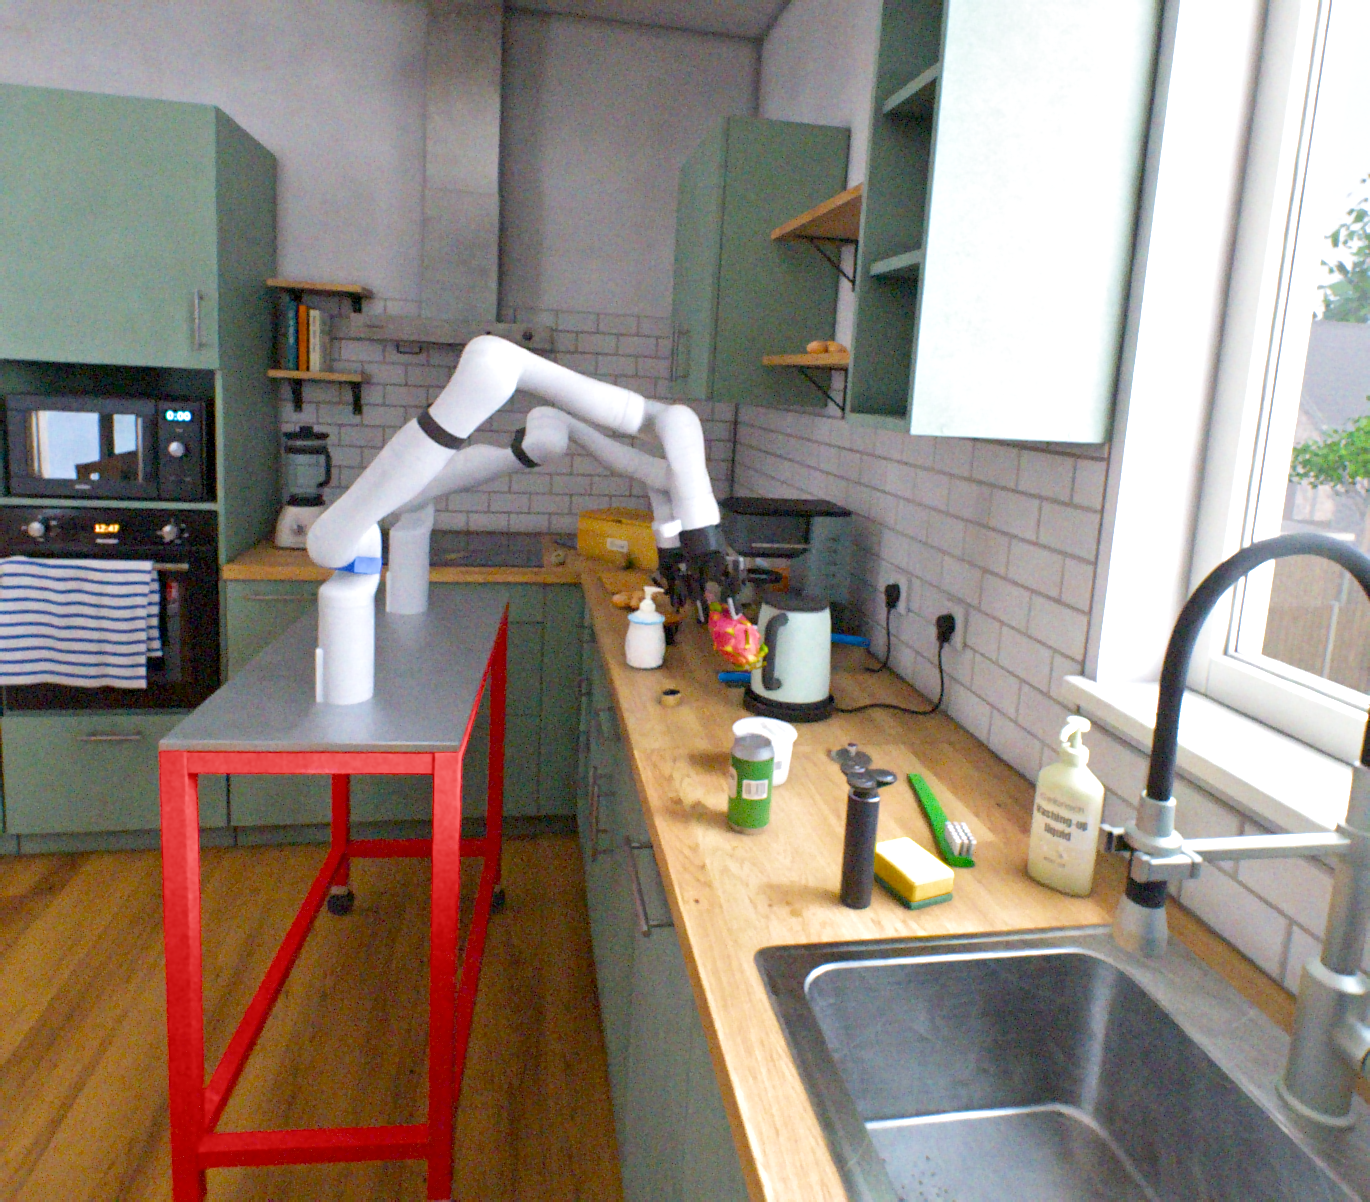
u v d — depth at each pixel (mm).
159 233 2379
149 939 2267
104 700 2519
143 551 2481
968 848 1143
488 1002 2112
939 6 1331
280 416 3062
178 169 2365
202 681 2560
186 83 2868
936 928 1003
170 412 2450
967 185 1141
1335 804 899
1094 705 1198
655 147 3160
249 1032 1702
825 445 2369
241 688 1570
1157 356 1191
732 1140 823
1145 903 699
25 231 2322
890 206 1362
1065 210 1170
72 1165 1631
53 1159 1640
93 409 2415
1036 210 1162
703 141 2424
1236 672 1162
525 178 3096
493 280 2884
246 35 2879
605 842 1967
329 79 2941
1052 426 1211
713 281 2259
